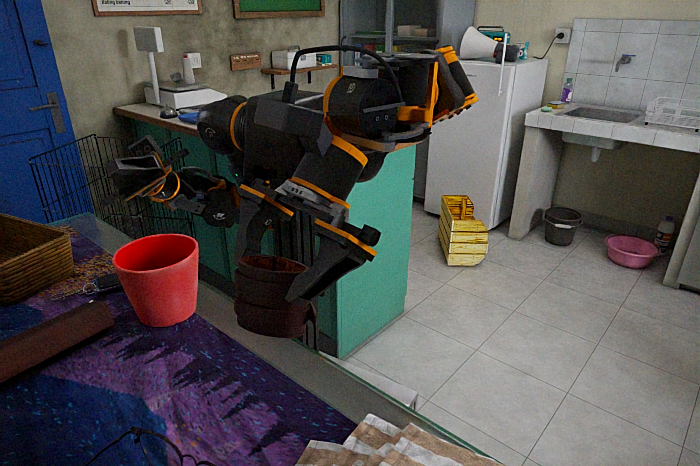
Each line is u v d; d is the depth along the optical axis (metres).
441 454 0.429
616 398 1.846
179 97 2.408
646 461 1.587
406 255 2.237
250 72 3.148
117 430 0.476
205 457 0.448
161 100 2.481
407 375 1.970
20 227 0.781
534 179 2.967
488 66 2.774
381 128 0.460
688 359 2.047
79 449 0.455
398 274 2.233
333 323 1.980
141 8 2.502
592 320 2.307
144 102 2.673
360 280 2.001
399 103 0.455
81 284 0.727
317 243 1.885
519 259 2.865
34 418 0.489
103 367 0.559
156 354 0.581
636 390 1.884
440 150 3.182
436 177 3.276
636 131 2.413
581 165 3.183
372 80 0.435
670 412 1.779
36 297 0.695
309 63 3.262
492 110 2.848
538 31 3.081
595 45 2.881
